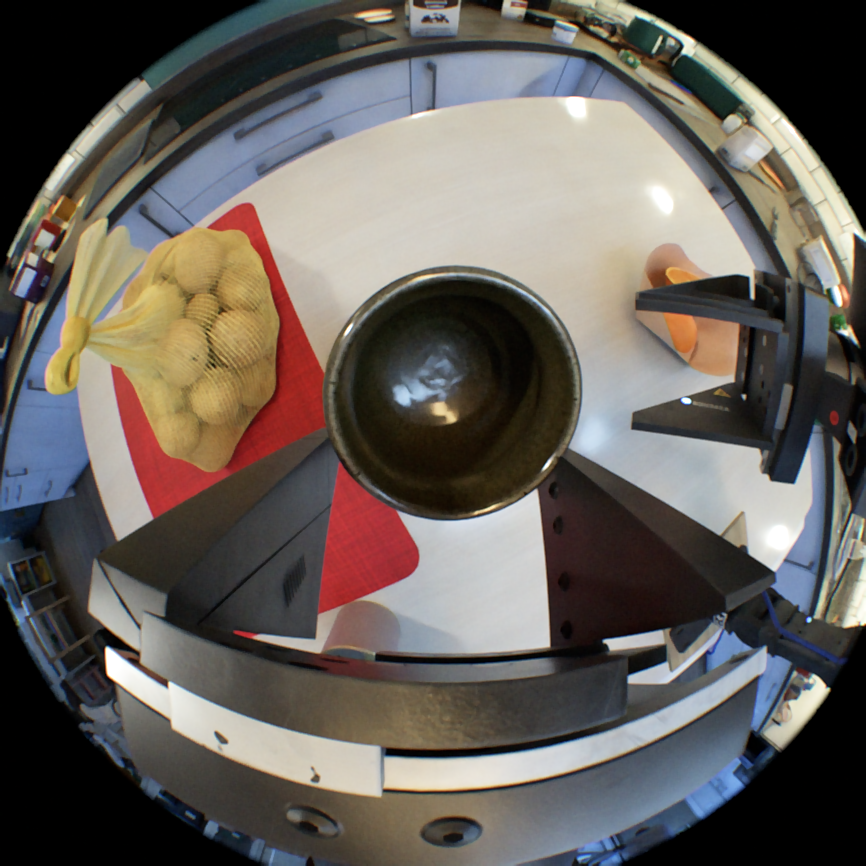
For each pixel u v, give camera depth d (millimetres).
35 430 482
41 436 540
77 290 95
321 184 329
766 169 322
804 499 368
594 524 77
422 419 161
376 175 332
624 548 62
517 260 339
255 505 55
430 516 105
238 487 61
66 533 1117
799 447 88
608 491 73
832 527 348
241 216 324
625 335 345
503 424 149
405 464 132
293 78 289
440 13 212
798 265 334
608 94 447
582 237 342
